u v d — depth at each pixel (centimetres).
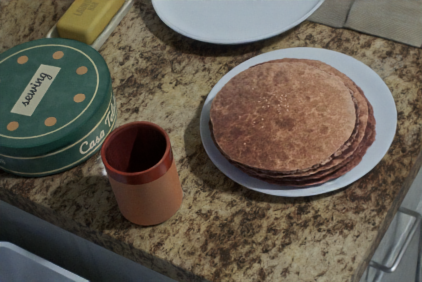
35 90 119.0
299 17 127.2
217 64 126.8
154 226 110.4
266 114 112.9
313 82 115.6
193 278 106.6
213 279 104.5
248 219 109.2
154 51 130.2
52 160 115.5
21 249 118.4
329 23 128.8
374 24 126.6
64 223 115.5
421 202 135.7
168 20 130.7
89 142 116.9
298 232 107.0
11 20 128.1
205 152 116.8
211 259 106.3
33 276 121.0
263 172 108.2
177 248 107.9
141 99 124.4
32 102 117.6
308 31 128.6
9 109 117.4
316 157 107.8
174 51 129.6
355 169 110.2
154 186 105.0
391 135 112.3
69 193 115.5
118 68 129.0
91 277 124.6
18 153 113.8
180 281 109.2
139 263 111.9
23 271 121.7
